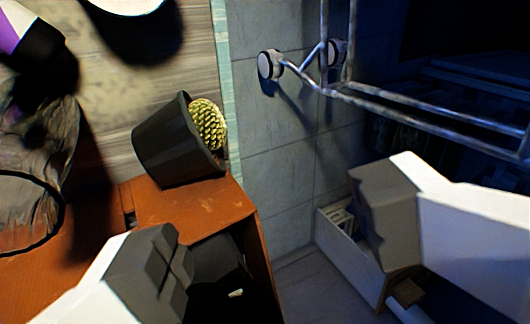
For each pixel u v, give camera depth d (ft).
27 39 0.839
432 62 5.298
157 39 1.136
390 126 4.940
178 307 0.205
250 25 3.434
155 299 0.191
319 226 6.018
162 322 0.202
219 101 1.394
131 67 1.140
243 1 3.262
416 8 4.562
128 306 0.192
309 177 5.341
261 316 1.046
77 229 1.126
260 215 5.191
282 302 5.359
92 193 1.311
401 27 4.632
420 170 0.178
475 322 4.894
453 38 5.376
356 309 5.180
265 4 3.399
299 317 5.110
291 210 5.561
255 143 4.337
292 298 5.415
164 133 1.056
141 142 1.077
